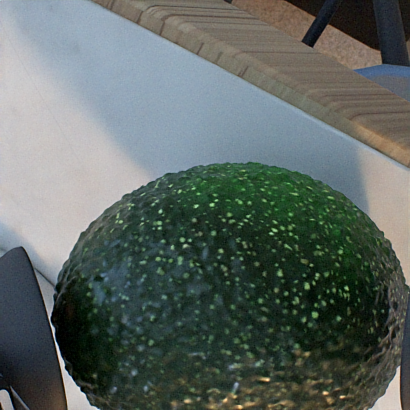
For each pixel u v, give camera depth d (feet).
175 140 0.805
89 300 0.615
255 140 0.793
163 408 0.611
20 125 0.820
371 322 0.651
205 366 0.599
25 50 0.774
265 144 0.794
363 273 0.655
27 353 0.576
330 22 3.287
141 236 0.622
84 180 0.845
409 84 1.793
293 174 0.702
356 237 0.665
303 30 3.379
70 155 0.831
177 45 0.754
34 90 0.796
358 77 0.823
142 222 0.631
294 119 0.775
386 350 0.673
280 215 0.639
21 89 0.797
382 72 1.791
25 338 0.576
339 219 0.663
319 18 2.623
